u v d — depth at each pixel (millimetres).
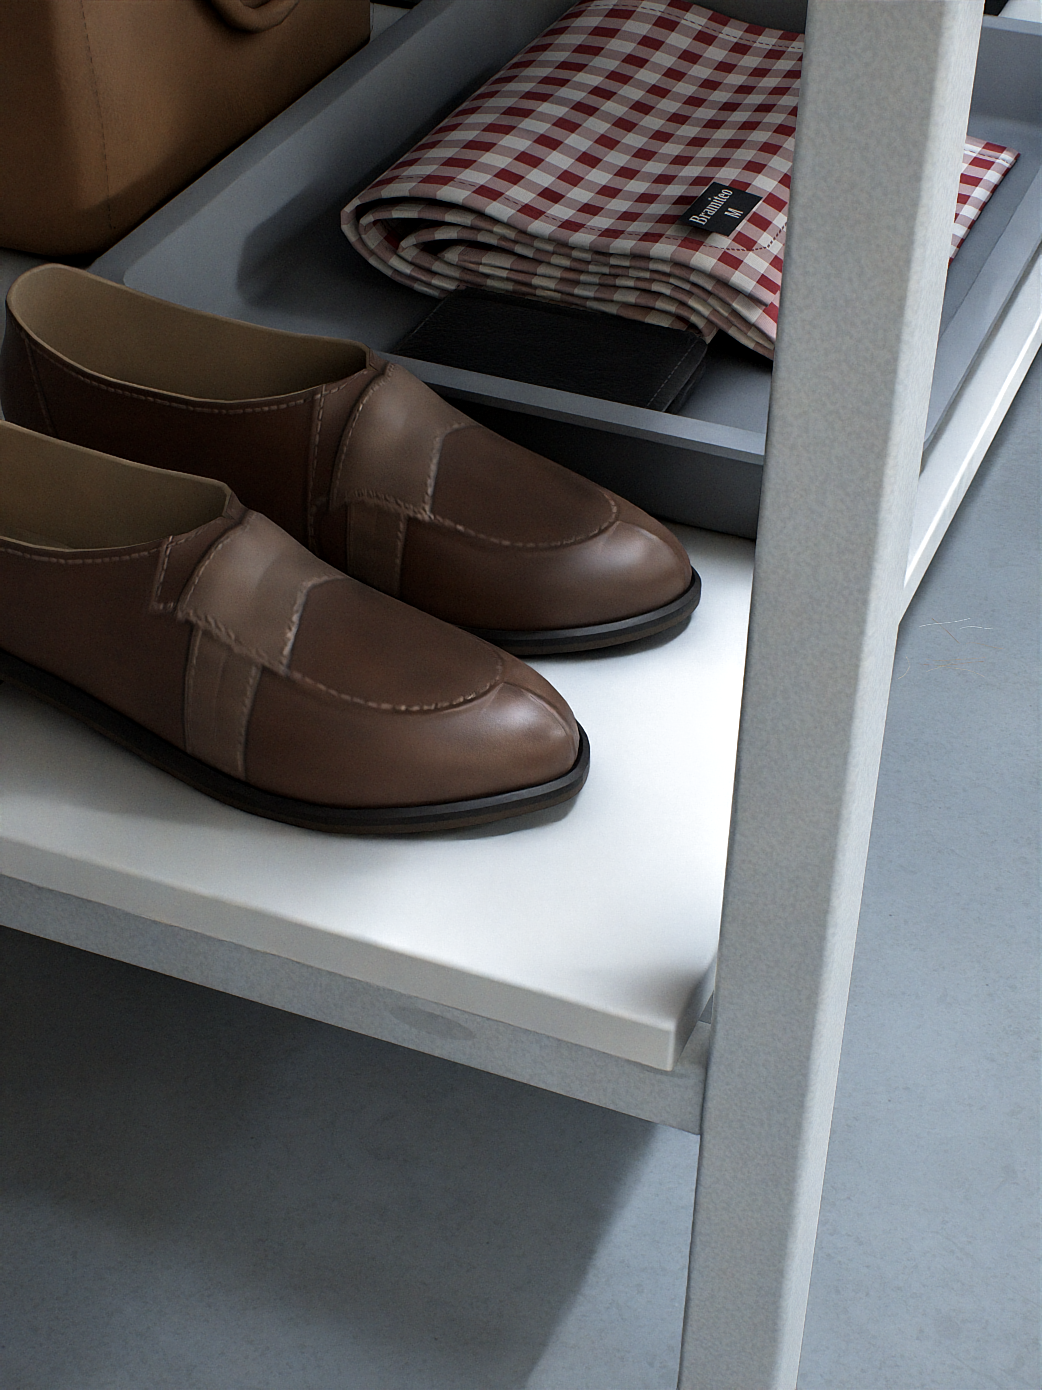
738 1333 755
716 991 684
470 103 1121
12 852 763
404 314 1039
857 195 543
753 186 1055
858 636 604
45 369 868
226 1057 969
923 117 528
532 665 840
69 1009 989
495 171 1045
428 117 1193
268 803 764
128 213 1074
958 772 1131
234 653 759
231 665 759
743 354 1018
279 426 848
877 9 519
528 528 839
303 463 851
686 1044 718
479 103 1116
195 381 917
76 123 1039
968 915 1049
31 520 843
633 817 774
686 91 1145
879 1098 960
